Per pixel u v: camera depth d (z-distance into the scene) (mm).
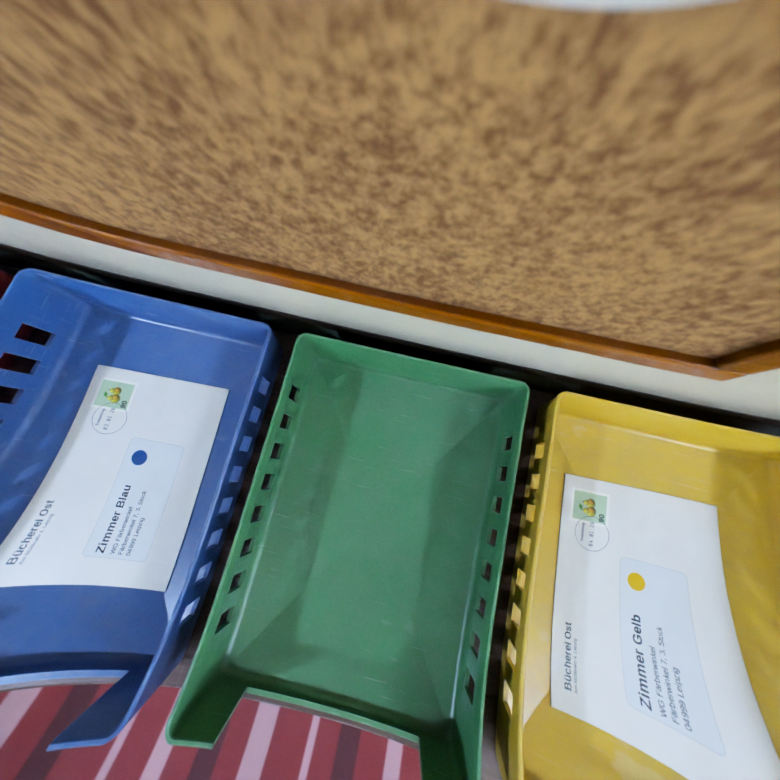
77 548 342
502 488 321
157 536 343
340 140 132
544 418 341
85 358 376
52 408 366
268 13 105
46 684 330
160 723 1362
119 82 139
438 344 331
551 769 315
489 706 324
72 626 332
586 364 300
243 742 1348
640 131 109
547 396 375
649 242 146
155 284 350
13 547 343
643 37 94
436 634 329
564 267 170
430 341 328
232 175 163
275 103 125
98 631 331
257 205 179
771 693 329
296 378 340
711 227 136
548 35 94
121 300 353
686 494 354
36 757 1365
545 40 95
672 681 326
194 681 286
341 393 370
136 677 313
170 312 353
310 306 315
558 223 146
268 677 323
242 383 372
